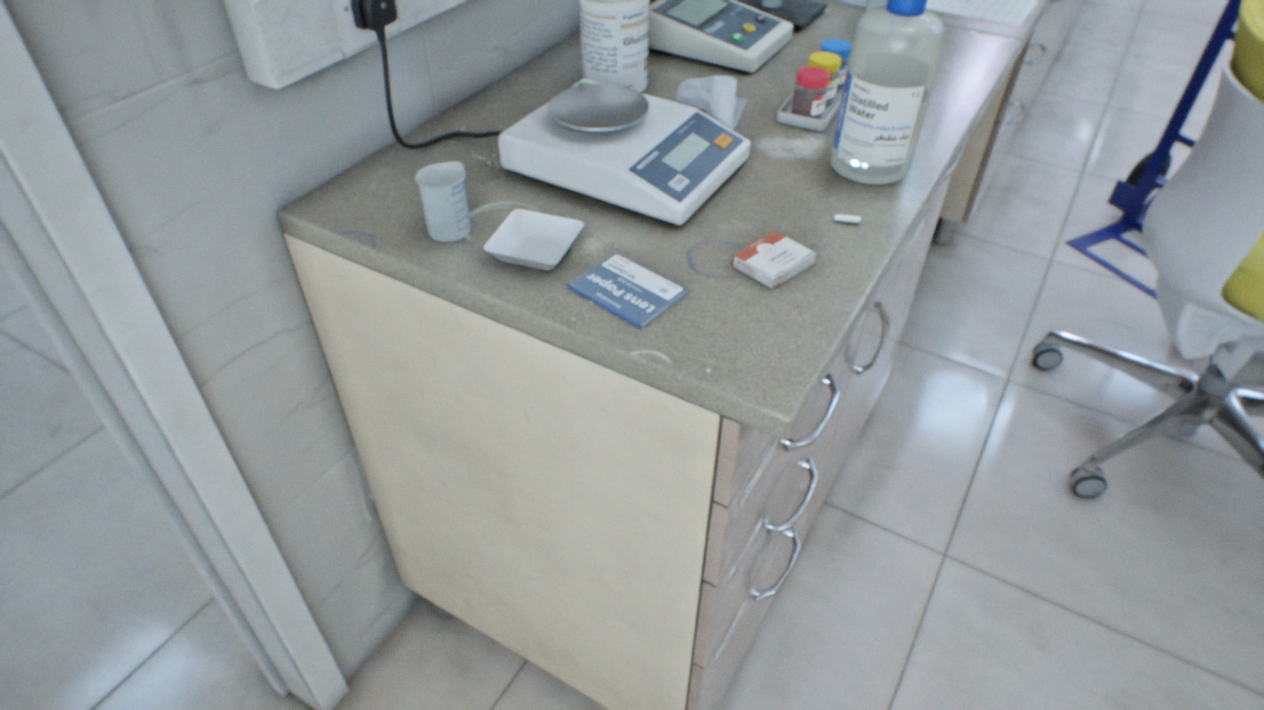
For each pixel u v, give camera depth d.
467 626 1.535
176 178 0.827
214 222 0.883
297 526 1.182
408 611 1.550
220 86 0.833
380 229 0.919
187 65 0.795
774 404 0.718
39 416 1.932
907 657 1.492
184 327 0.897
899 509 1.738
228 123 0.856
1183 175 1.529
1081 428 1.913
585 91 1.014
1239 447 1.715
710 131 1.000
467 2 1.102
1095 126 3.040
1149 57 3.515
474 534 1.191
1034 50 2.226
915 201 0.966
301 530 1.193
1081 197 2.670
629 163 0.921
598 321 0.801
